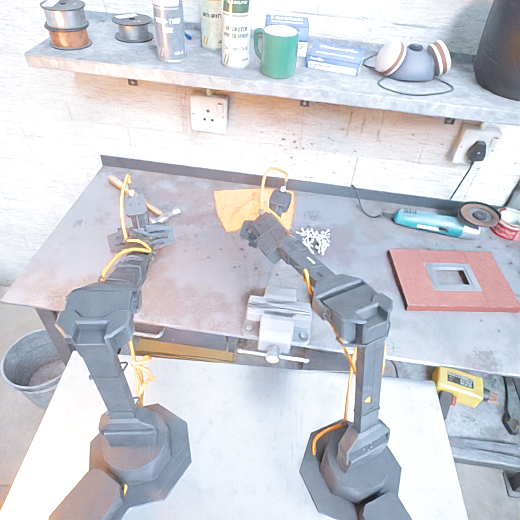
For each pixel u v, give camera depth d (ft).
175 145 4.808
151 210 4.329
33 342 5.685
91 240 4.047
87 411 3.068
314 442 2.902
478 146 4.128
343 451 2.493
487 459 4.904
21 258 6.590
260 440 3.005
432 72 3.261
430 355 3.379
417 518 2.720
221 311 3.548
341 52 3.372
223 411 3.139
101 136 4.847
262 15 3.757
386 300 2.145
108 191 4.611
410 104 3.074
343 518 2.664
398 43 3.116
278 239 2.715
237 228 4.289
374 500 2.615
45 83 4.475
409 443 3.064
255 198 4.678
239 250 4.091
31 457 2.820
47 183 5.441
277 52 3.005
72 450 2.869
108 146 4.931
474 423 5.212
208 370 3.371
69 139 4.929
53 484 2.714
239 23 3.003
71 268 3.775
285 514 2.684
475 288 3.835
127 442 2.616
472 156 4.210
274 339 3.084
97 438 2.908
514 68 2.982
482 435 5.110
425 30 3.681
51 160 5.175
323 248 4.091
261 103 4.329
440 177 4.671
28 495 2.660
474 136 4.150
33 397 5.326
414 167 4.625
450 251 4.175
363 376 2.215
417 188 4.806
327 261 4.067
